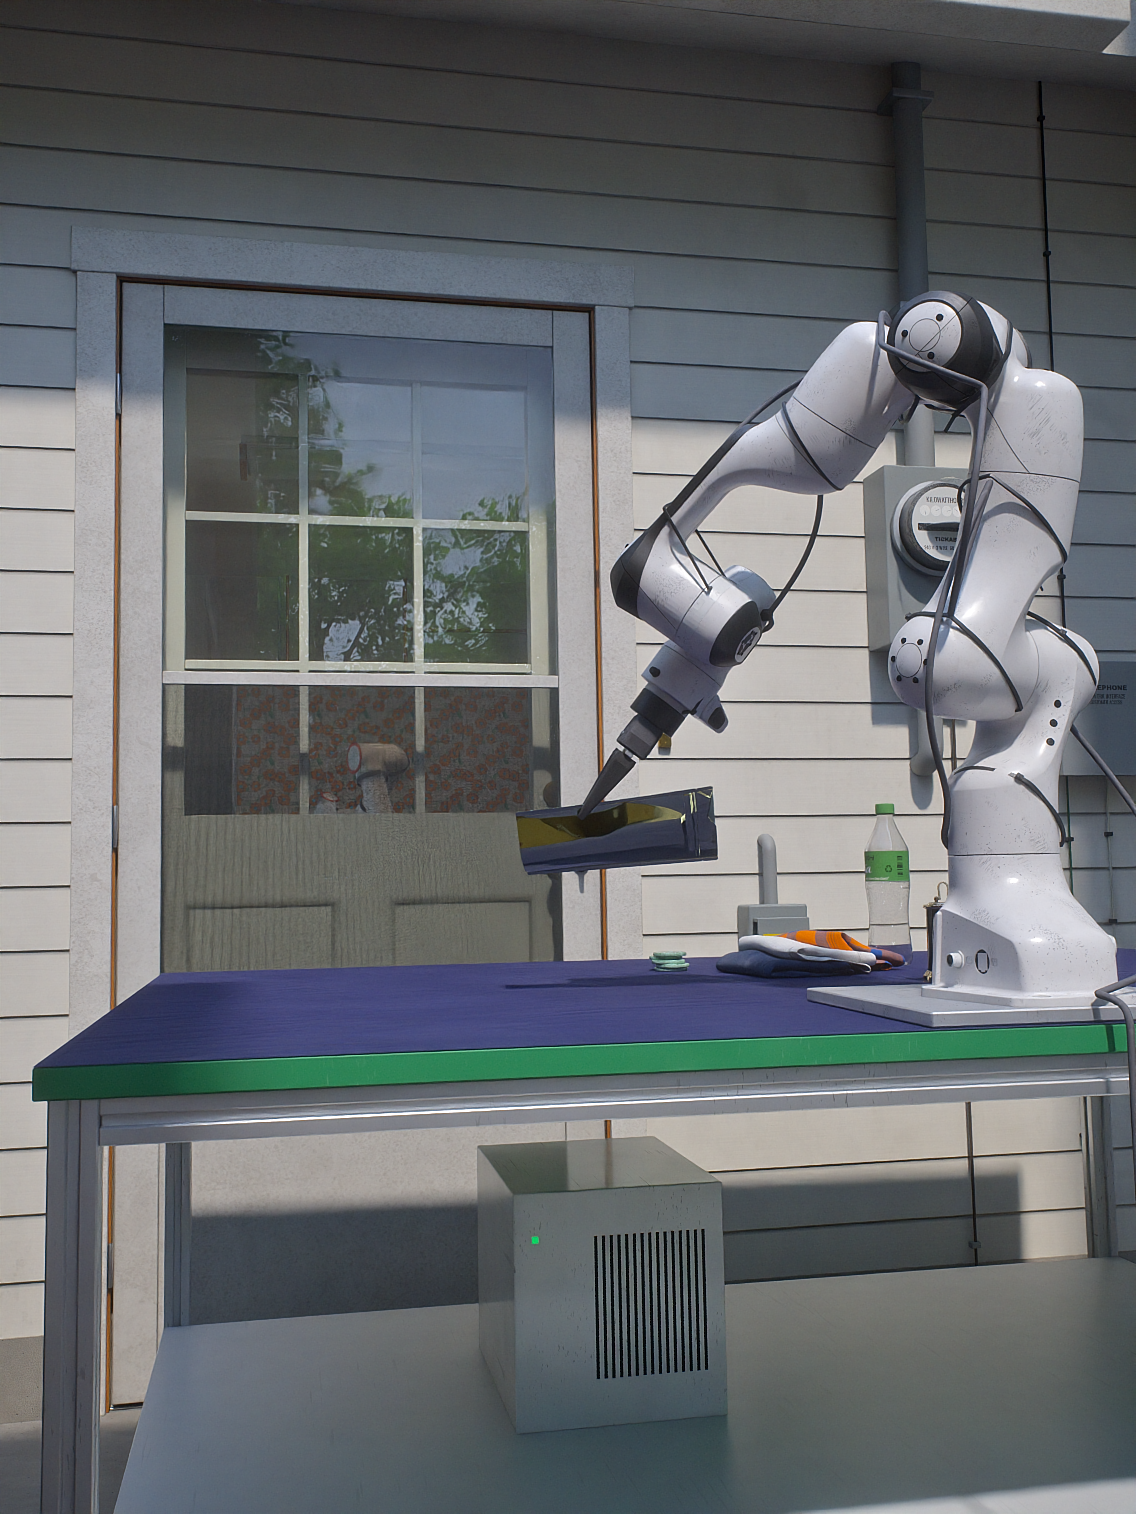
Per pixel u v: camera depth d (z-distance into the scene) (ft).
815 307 9.858
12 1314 8.289
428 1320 7.434
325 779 8.923
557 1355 5.939
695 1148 9.181
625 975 6.824
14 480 8.690
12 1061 8.405
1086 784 9.960
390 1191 8.794
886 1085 4.220
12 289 8.785
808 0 8.524
